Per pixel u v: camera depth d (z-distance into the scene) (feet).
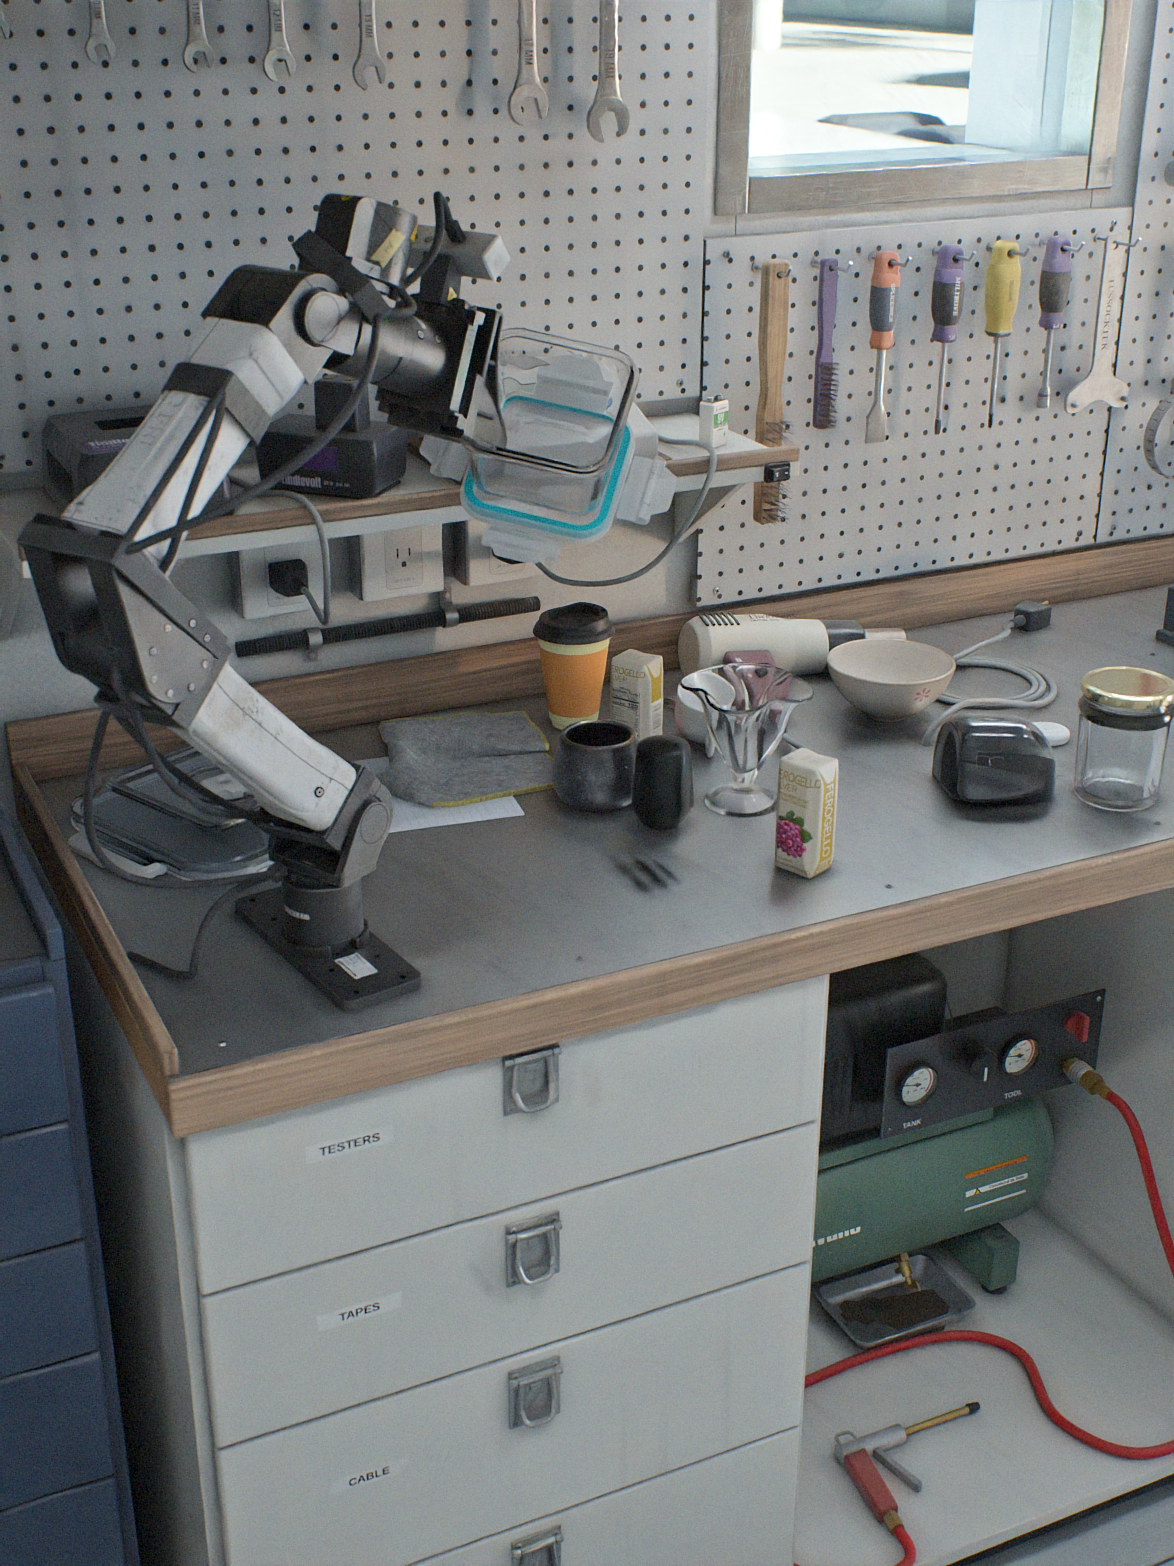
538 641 6.324
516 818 5.780
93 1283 5.061
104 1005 5.123
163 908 5.258
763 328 6.375
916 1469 6.944
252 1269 4.813
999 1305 7.760
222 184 5.587
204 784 5.758
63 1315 4.995
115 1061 5.121
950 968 8.108
